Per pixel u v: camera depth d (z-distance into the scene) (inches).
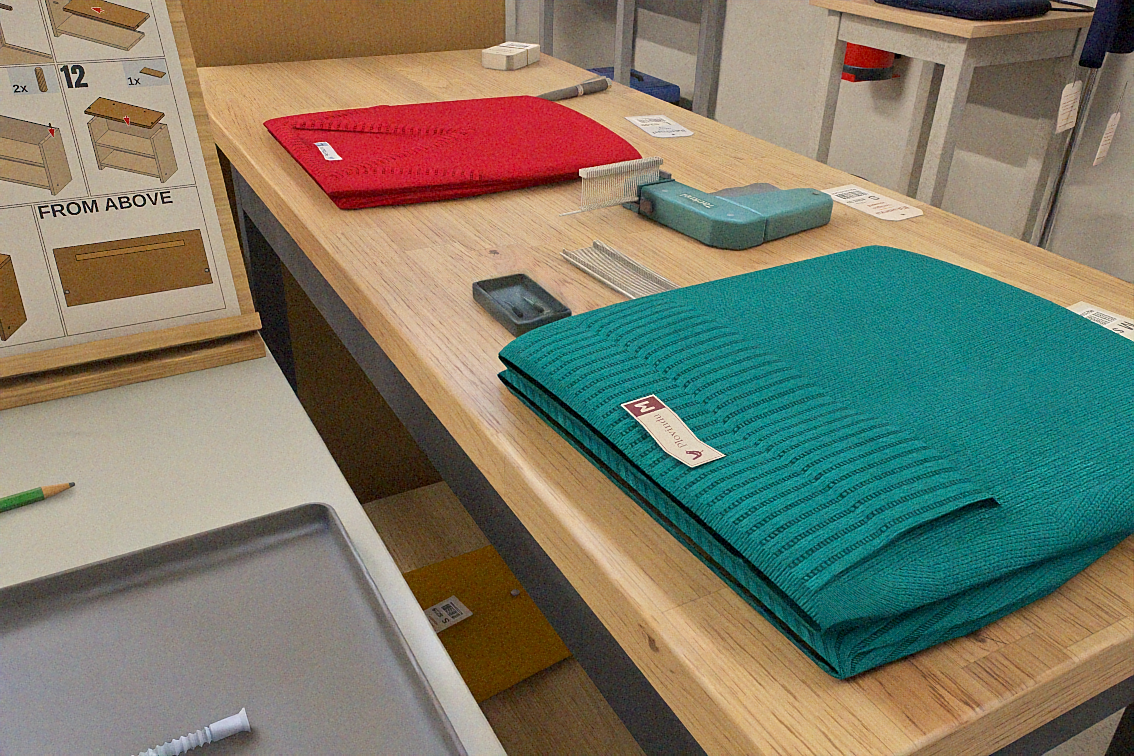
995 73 97.75
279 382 25.47
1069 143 78.18
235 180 48.66
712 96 138.48
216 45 48.71
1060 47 85.26
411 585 54.27
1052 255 28.78
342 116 37.33
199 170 26.08
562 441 19.07
